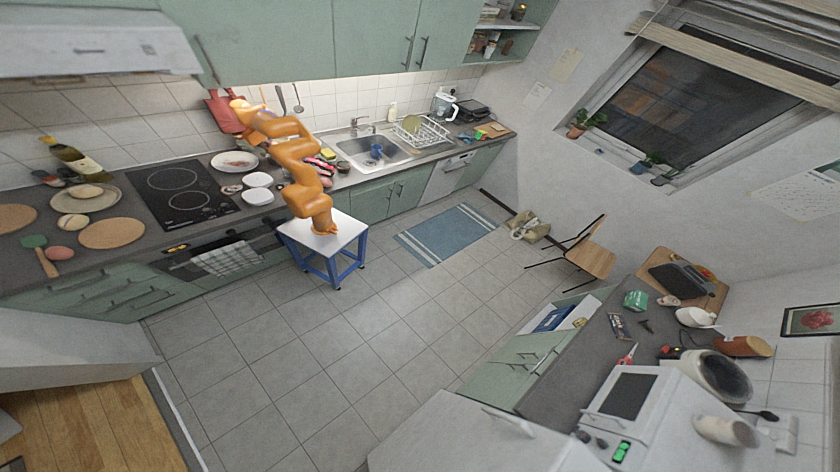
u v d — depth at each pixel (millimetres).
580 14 1554
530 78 1948
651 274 1705
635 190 1898
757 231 1572
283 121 926
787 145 1308
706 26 1393
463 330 1946
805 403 935
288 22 893
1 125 920
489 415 952
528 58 1880
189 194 1228
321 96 1524
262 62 951
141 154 1249
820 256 1452
